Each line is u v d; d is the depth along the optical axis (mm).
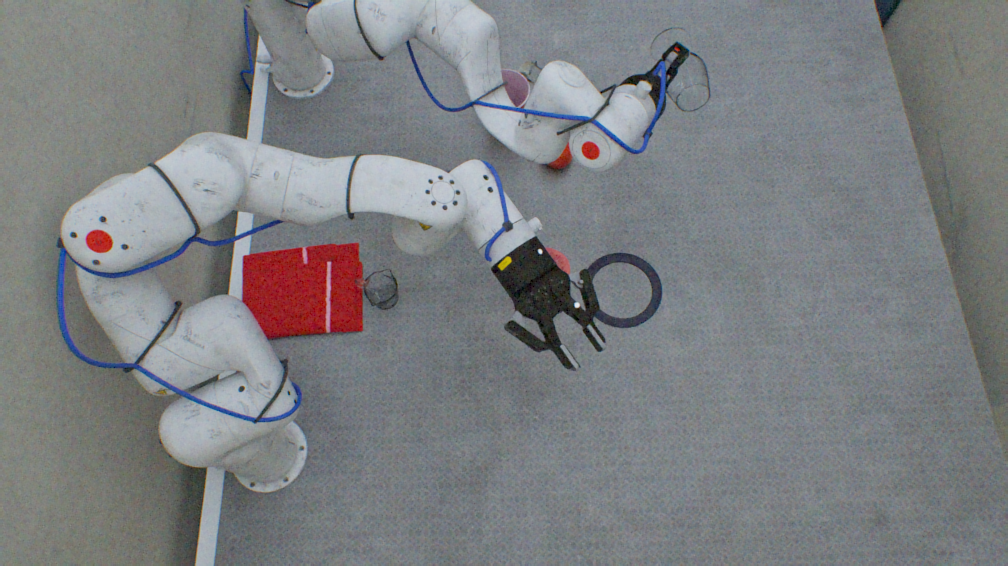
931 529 1146
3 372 795
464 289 1319
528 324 1291
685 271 1321
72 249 760
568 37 1527
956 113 1405
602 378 1250
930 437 1198
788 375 1243
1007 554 1130
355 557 1153
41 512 852
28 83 852
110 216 751
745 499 1169
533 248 920
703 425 1215
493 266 932
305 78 1452
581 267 1329
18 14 839
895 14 1610
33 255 850
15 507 808
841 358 1252
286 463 1168
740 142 1419
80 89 955
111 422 1003
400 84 1494
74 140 938
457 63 969
